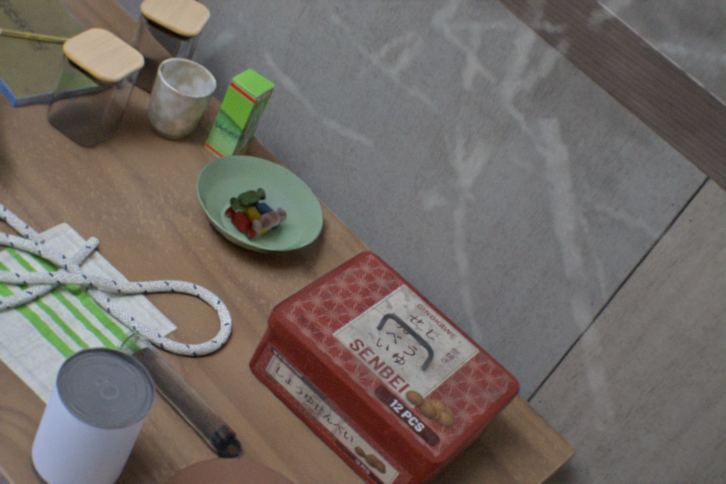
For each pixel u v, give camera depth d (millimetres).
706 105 1075
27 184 1220
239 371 1155
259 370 1147
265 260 1283
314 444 1127
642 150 1133
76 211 1221
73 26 1423
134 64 1257
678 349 1178
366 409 1073
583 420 1284
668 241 1146
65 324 1108
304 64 1380
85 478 961
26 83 1314
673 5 1066
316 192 1435
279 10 1378
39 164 1248
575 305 1242
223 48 1459
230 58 1456
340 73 1348
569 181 1197
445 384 1127
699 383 1175
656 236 1153
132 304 1159
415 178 1327
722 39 1046
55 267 1153
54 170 1251
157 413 1079
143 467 1032
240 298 1227
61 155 1272
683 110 1091
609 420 1262
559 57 1158
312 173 1429
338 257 1335
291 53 1388
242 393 1137
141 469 1030
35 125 1289
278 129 1442
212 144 1370
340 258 1335
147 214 1260
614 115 1140
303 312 1119
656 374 1204
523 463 1221
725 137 1073
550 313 1266
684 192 1118
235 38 1440
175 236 1253
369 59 1314
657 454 1236
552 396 1301
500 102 1220
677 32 1071
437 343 1164
